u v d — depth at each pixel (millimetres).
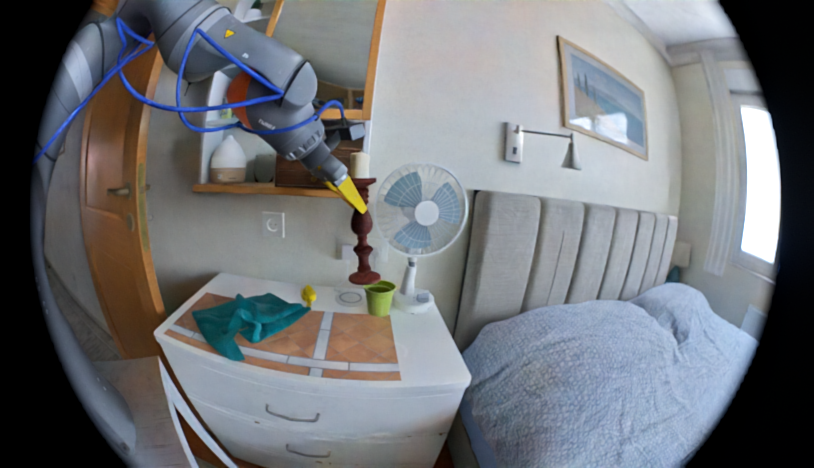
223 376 390
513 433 380
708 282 728
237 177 666
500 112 848
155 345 481
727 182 555
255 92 322
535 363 508
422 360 519
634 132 945
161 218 724
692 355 331
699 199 918
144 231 429
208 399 397
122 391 118
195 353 362
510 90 839
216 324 483
